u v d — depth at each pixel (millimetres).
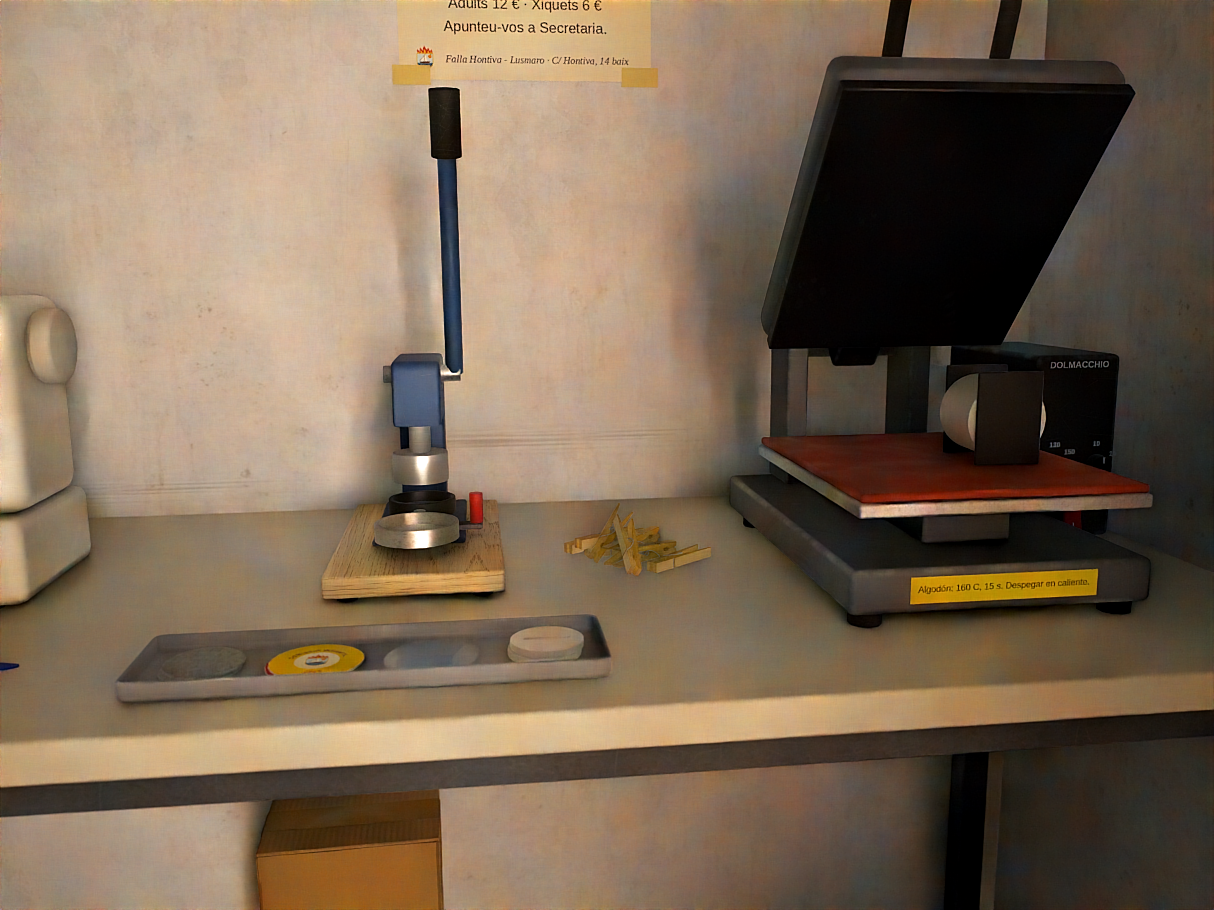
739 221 1304
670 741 708
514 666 737
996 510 838
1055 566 854
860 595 836
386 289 1266
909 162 894
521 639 790
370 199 1246
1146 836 1158
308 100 1218
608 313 1303
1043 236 977
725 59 1268
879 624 853
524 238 1275
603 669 746
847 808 1461
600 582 981
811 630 845
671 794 1425
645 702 707
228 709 702
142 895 1357
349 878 1175
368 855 1175
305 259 1248
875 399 1365
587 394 1317
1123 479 872
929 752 776
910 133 870
